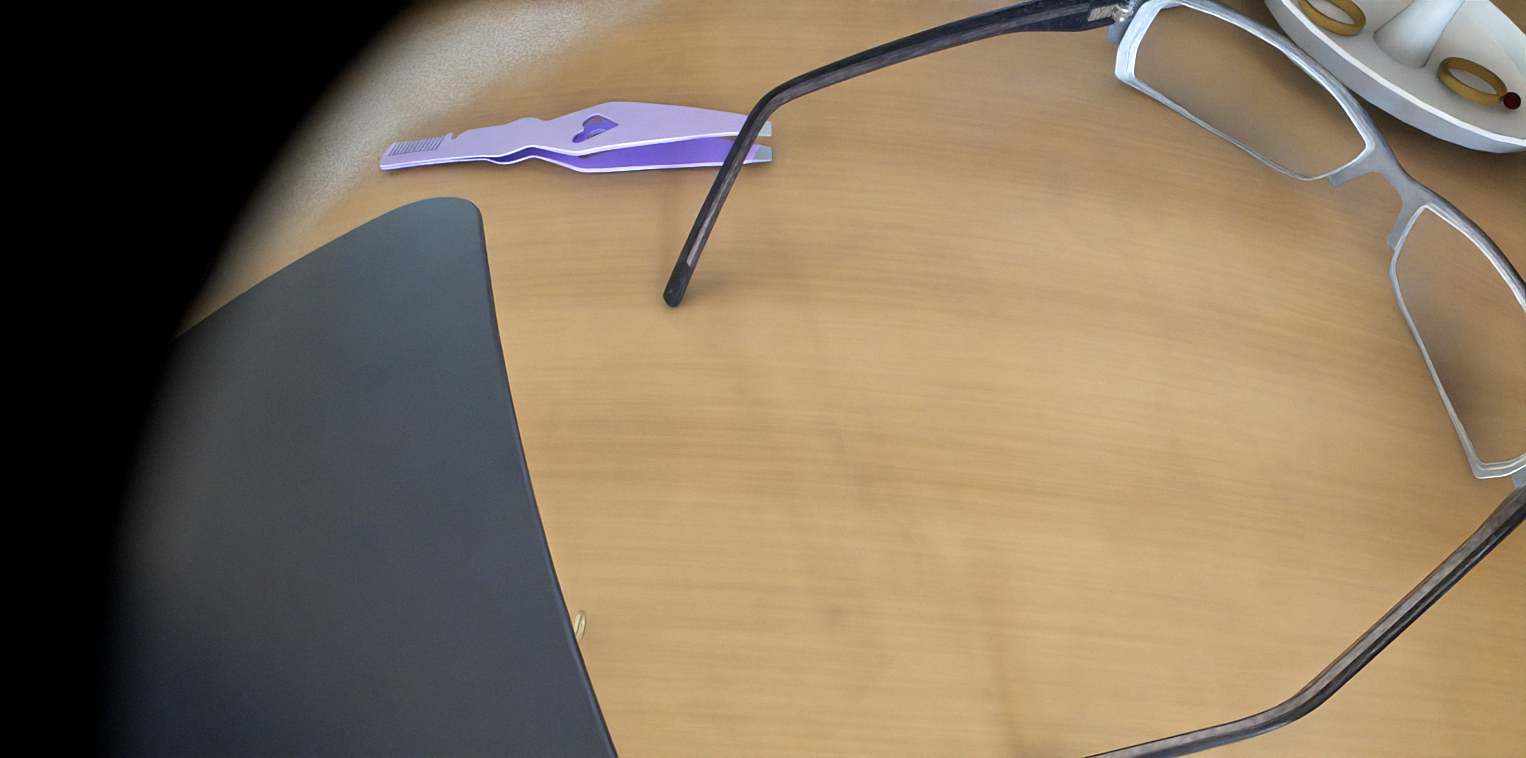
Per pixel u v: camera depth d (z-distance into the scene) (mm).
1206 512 164
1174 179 175
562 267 133
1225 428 168
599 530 132
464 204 53
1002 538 152
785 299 146
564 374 132
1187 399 167
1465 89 203
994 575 151
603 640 130
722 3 150
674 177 142
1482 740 176
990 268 159
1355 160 169
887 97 158
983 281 158
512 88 132
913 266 154
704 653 135
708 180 144
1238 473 168
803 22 155
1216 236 176
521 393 129
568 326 133
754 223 146
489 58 129
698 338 140
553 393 131
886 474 148
